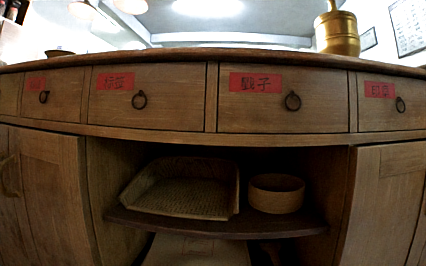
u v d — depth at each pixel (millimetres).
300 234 287
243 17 4110
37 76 276
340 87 281
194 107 275
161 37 4889
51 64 259
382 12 2100
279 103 277
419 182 249
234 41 4948
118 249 310
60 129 267
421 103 281
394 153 250
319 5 3339
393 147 251
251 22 4339
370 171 247
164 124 273
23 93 273
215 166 613
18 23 1053
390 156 249
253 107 276
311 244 349
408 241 237
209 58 274
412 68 260
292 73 282
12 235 218
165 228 285
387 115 278
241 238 286
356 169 247
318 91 280
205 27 4647
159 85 278
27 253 216
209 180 567
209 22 4376
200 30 4821
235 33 4918
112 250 288
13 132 242
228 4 3580
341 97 280
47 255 223
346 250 234
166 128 272
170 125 273
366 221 239
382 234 240
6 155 237
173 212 340
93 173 278
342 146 292
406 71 262
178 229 286
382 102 280
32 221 230
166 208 354
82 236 230
